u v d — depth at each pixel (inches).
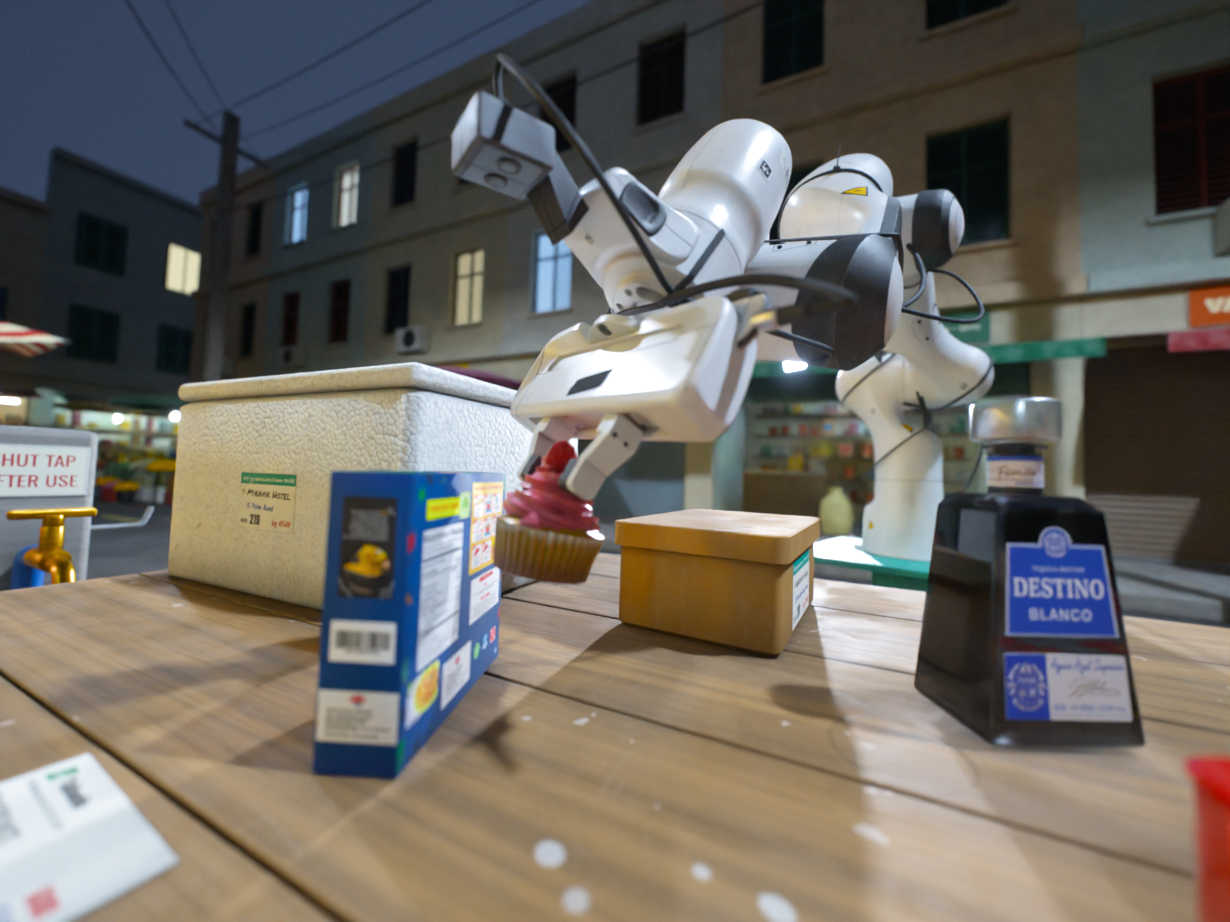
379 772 7.49
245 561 17.65
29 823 6.32
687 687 11.09
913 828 6.80
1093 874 6.09
